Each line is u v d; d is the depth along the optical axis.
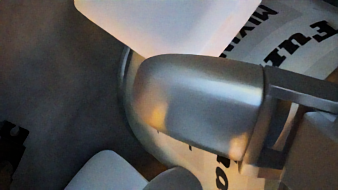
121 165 0.374
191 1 0.289
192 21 0.283
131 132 0.398
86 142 0.391
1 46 0.347
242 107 0.200
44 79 0.365
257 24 0.330
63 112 0.377
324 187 0.191
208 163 0.327
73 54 0.368
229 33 0.279
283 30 0.321
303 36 0.313
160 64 0.204
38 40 0.355
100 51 0.375
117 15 0.315
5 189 0.328
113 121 0.394
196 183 0.211
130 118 0.386
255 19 0.333
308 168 0.196
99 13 0.325
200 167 0.334
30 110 0.367
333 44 0.303
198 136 0.204
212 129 0.203
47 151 0.381
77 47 0.367
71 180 0.391
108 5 0.322
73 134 0.385
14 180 0.377
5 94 0.357
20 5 0.344
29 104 0.366
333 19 0.323
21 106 0.364
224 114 0.201
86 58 0.372
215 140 0.204
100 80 0.381
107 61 0.379
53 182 0.390
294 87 0.201
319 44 0.306
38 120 0.372
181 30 0.284
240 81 0.201
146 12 0.303
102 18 0.323
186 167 0.348
